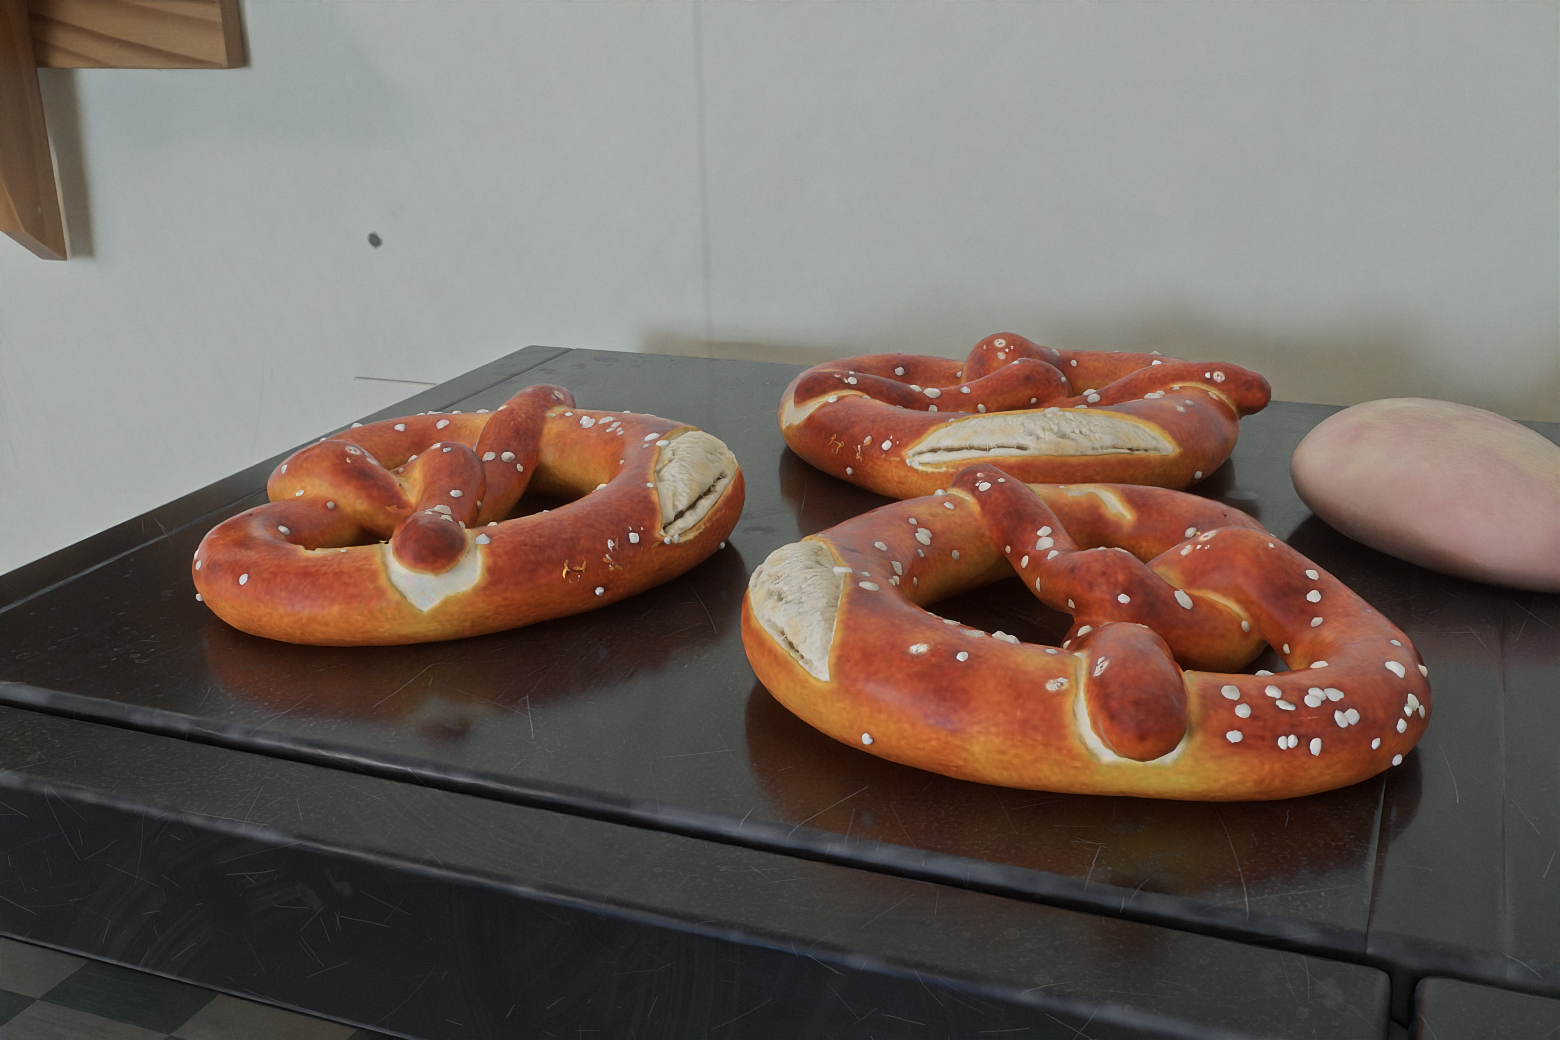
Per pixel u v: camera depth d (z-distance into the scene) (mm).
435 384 833
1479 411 471
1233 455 546
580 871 313
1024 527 419
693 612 428
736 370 670
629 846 321
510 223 792
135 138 860
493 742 360
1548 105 611
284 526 444
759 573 389
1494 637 401
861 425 510
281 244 846
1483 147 624
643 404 623
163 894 347
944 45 688
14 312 930
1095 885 301
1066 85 674
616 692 383
